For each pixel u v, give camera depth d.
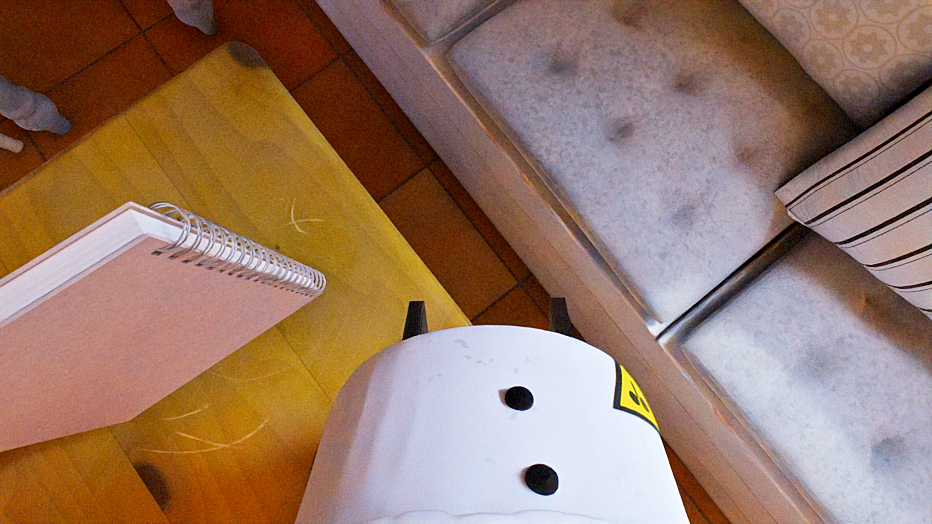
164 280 0.179
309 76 1.178
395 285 0.332
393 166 1.140
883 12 0.488
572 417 0.093
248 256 0.233
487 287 1.094
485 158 0.815
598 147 0.605
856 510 0.536
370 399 0.102
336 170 0.347
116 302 0.172
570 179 0.599
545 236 0.810
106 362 0.212
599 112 0.613
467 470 0.082
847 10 0.509
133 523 0.304
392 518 0.065
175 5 1.065
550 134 0.605
